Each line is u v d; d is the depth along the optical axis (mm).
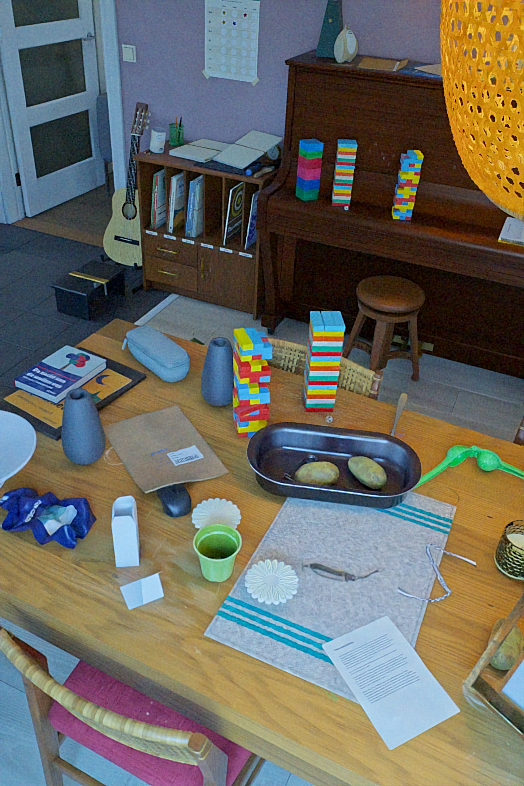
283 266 3503
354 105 2948
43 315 3676
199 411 1795
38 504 1452
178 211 3686
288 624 1268
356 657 1218
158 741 1057
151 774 1339
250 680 1177
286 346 2038
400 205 2857
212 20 3388
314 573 1368
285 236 3408
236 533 1339
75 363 1875
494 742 1109
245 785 1471
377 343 3009
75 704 1091
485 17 650
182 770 1339
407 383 3313
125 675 1283
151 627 1253
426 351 3415
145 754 1361
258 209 3077
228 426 1749
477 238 2767
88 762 1786
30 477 1560
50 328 3569
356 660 1213
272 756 1183
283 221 3066
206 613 1284
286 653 1218
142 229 3738
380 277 3093
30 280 4002
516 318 3142
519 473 1630
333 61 2973
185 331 3612
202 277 3696
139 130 3755
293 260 3461
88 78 4881
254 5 3269
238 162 3394
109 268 3799
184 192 3588
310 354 1721
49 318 3656
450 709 1151
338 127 3025
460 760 1082
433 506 1541
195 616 1277
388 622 1282
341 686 1171
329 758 1075
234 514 1443
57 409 1747
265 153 3418
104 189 5318
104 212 4928
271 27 3291
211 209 3662
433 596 1342
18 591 1303
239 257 3572
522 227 2816
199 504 1460
